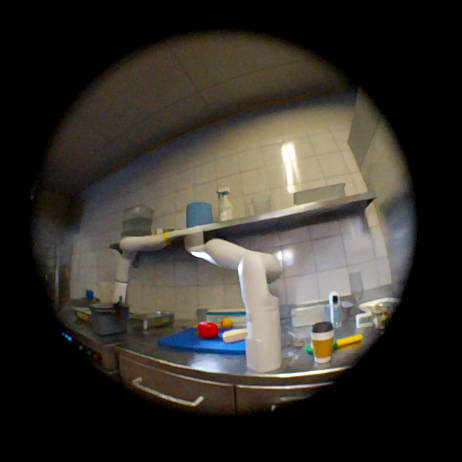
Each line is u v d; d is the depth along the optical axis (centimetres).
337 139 114.8
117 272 72.3
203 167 154.8
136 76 110.6
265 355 37.8
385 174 70.1
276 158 130.4
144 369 47.4
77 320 80.4
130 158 199.3
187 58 103.9
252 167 136.1
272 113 144.8
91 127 149.3
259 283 43.8
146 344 60.0
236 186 136.6
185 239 80.8
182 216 147.9
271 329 40.3
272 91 138.4
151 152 194.1
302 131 128.3
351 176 104.5
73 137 153.4
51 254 216.7
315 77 118.2
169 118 162.7
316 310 81.5
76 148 170.7
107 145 180.9
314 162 117.8
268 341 39.1
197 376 40.0
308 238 106.2
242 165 140.0
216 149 155.5
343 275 91.2
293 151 126.6
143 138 183.3
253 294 44.2
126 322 76.6
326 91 123.1
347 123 114.3
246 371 37.7
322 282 95.3
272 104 148.2
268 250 114.1
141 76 111.8
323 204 81.8
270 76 122.9
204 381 39.8
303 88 131.8
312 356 39.1
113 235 179.2
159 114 155.6
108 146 182.9
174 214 152.1
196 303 121.7
